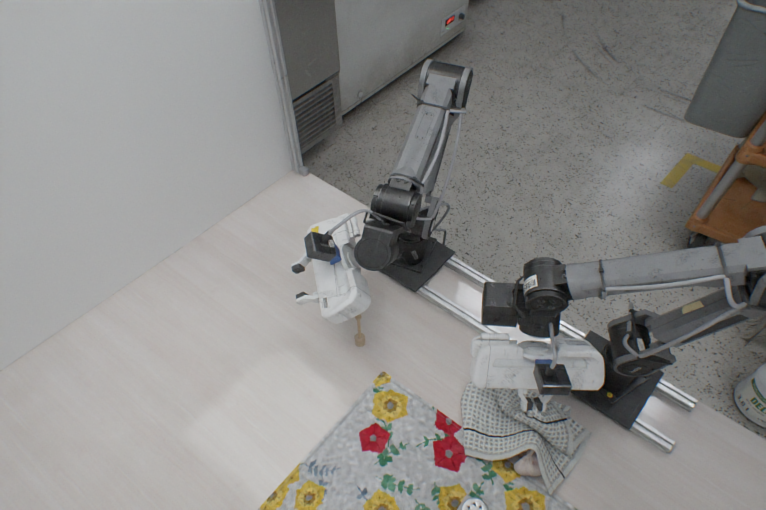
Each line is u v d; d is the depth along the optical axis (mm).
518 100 2769
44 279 1061
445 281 1239
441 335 1157
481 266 2155
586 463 1013
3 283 1005
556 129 2642
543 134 2620
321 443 1019
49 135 920
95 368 1108
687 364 1928
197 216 1269
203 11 1007
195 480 987
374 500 965
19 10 800
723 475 1011
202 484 983
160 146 1089
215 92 1119
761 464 1024
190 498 970
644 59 2971
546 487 959
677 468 1014
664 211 2340
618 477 1001
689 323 879
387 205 942
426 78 1046
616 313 2040
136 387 1085
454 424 1043
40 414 1056
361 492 972
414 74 2886
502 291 902
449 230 2261
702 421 1065
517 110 2723
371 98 2765
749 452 1035
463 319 1164
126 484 984
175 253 1275
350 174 2446
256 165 1327
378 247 898
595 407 1049
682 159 2525
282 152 1374
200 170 1200
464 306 1200
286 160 1403
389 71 2712
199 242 1295
